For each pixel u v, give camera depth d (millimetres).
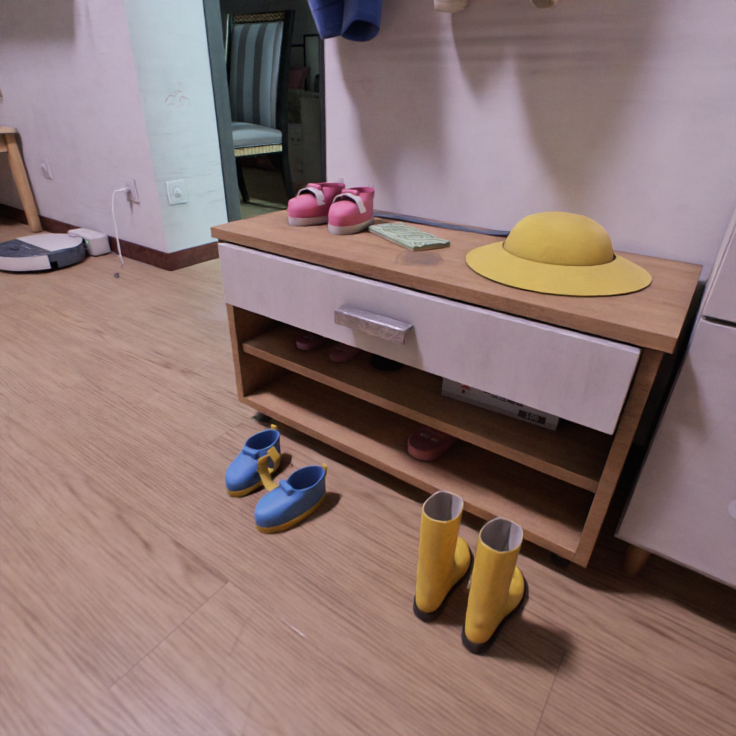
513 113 865
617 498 945
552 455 737
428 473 889
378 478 977
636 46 733
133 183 1945
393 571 788
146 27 1679
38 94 2094
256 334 1067
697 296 815
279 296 867
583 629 710
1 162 2538
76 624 698
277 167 4799
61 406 1166
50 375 1288
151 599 734
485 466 910
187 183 1983
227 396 1222
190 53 1832
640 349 567
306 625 705
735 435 579
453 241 869
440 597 702
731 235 521
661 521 674
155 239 2022
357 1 837
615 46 748
